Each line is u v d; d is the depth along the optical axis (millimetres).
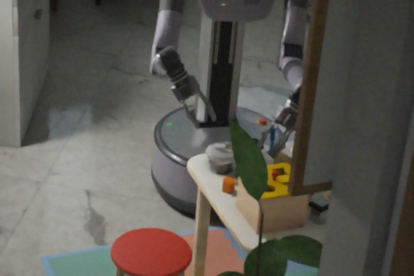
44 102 4944
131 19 5780
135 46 5506
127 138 4725
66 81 5132
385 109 1504
